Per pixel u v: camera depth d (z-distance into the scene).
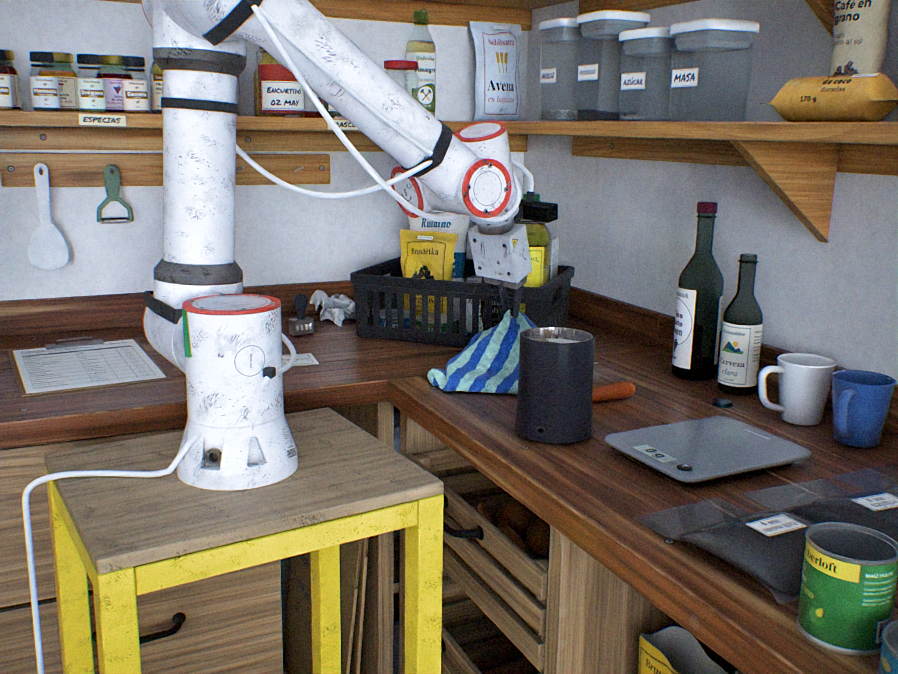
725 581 0.851
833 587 0.732
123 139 1.770
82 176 1.755
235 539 0.957
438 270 1.849
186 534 0.941
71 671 1.205
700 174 1.619
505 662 1.589
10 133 1.685
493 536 1.246
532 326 1.513
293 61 1.042
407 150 1.137
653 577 0.878
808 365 1.341
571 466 1.132
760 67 1.469
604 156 1.842
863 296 1.323
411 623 1.129
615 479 1.093
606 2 1.794
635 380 1.525
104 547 0.910
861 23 1.169
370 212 2.046
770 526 0.884
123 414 1.332
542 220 1.420
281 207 1.956
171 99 1.109
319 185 1.982
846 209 1.338
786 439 1.246
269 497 1.036
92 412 1.314
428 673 1.138
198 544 0.935
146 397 1.387
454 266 1.919
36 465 1.305
